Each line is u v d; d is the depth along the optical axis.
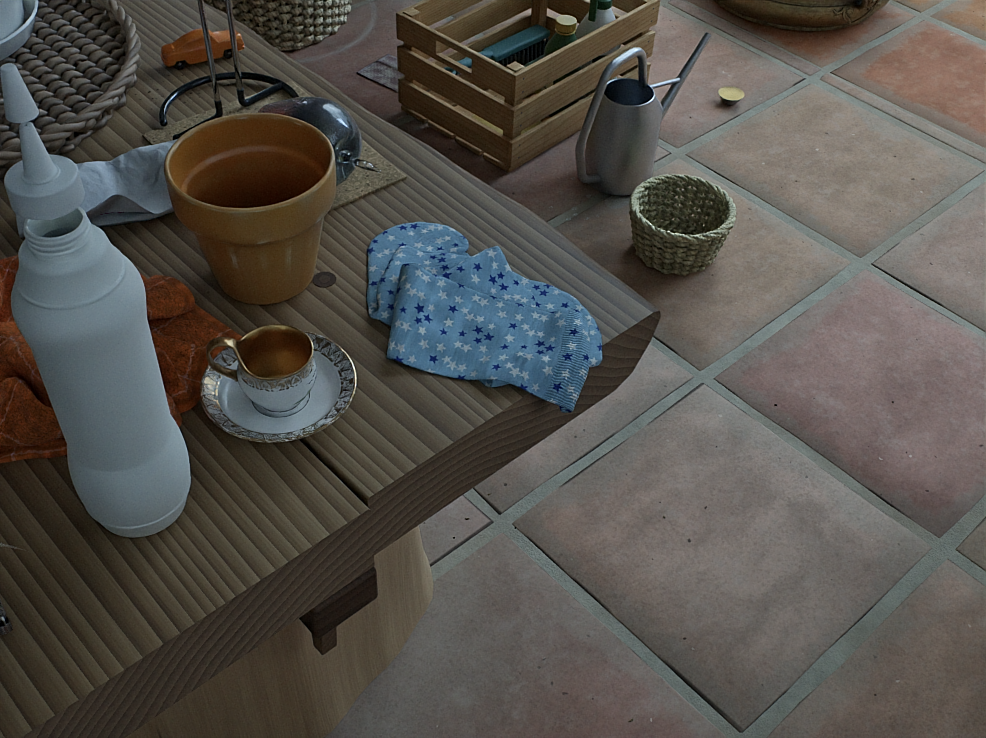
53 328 0.668
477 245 1.078
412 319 0.972
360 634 1.273
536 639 1.390
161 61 1.295
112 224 1.076
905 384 1.718
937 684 1.363
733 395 1.693
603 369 1.014
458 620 1.406
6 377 0.889
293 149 1.008
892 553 1.496
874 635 1.408
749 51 2.401
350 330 0.991
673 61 2.364
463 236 1.084
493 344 0.973
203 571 0.812
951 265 1.919
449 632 1.394
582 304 1.023
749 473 1.585
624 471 1.582
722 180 2.075
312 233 0.968
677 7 2.529
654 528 1.514
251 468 0.880
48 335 0.671
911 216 2.013
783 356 1.753
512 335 0.981
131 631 0.776
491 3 2.232
